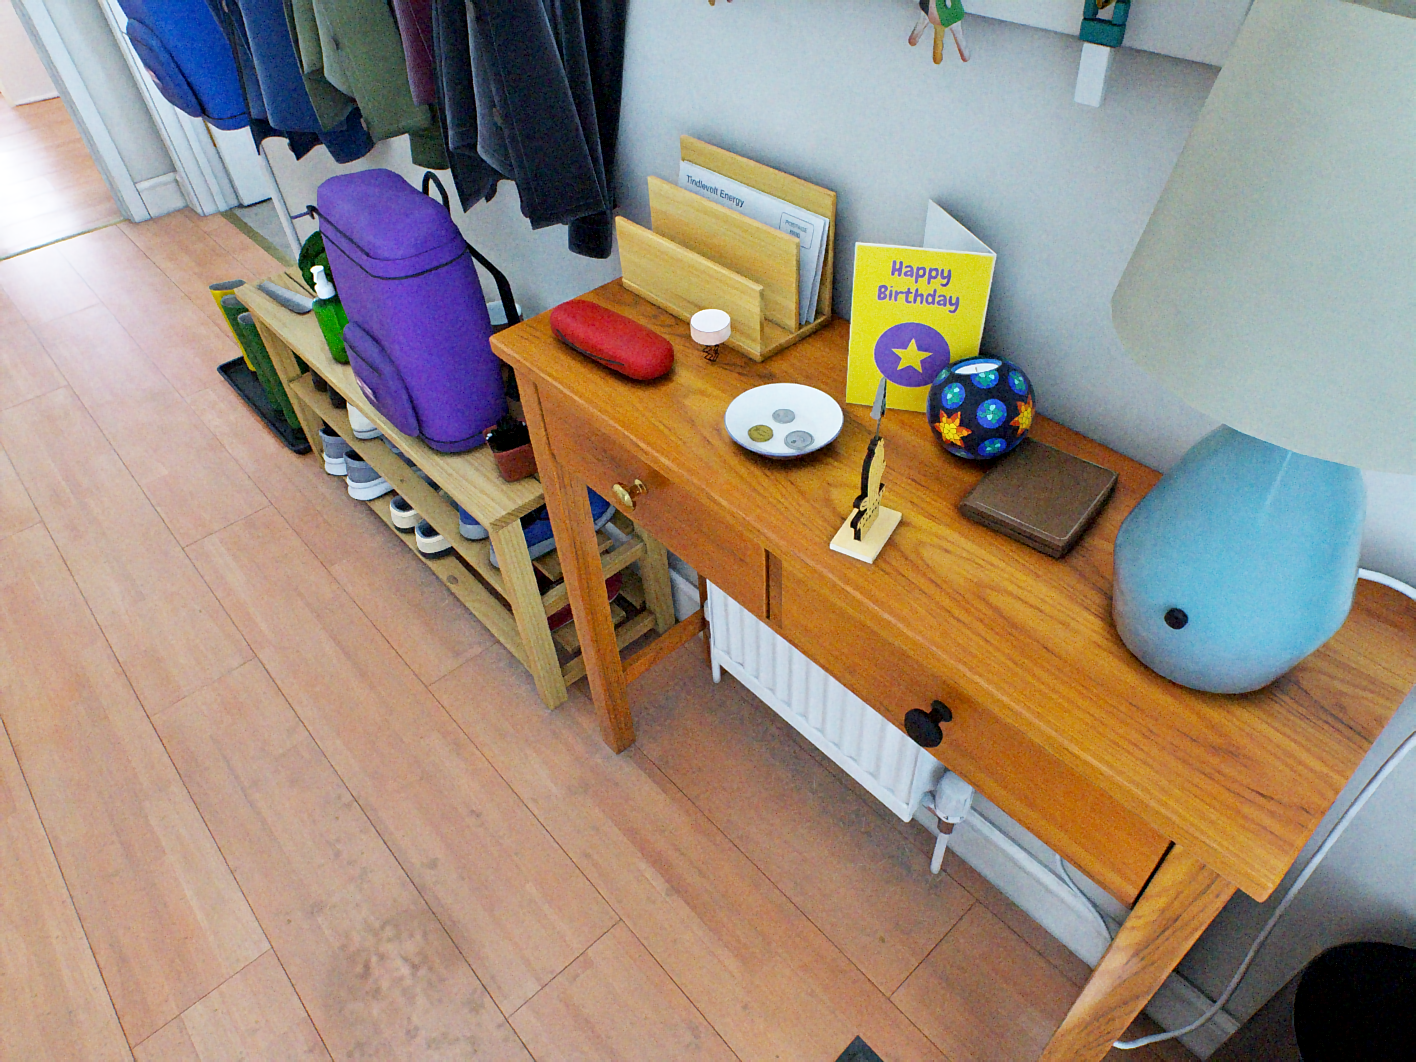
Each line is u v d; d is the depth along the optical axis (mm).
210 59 1726
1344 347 391
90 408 2349
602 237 1132
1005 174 763
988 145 762
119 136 2999
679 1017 1237
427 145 1349
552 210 1071
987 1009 1227
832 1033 1214
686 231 1003
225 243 3004
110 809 1506
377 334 1289
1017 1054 1186
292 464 2144
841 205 919
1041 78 699
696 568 943
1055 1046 862
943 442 788
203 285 2802
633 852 1410
